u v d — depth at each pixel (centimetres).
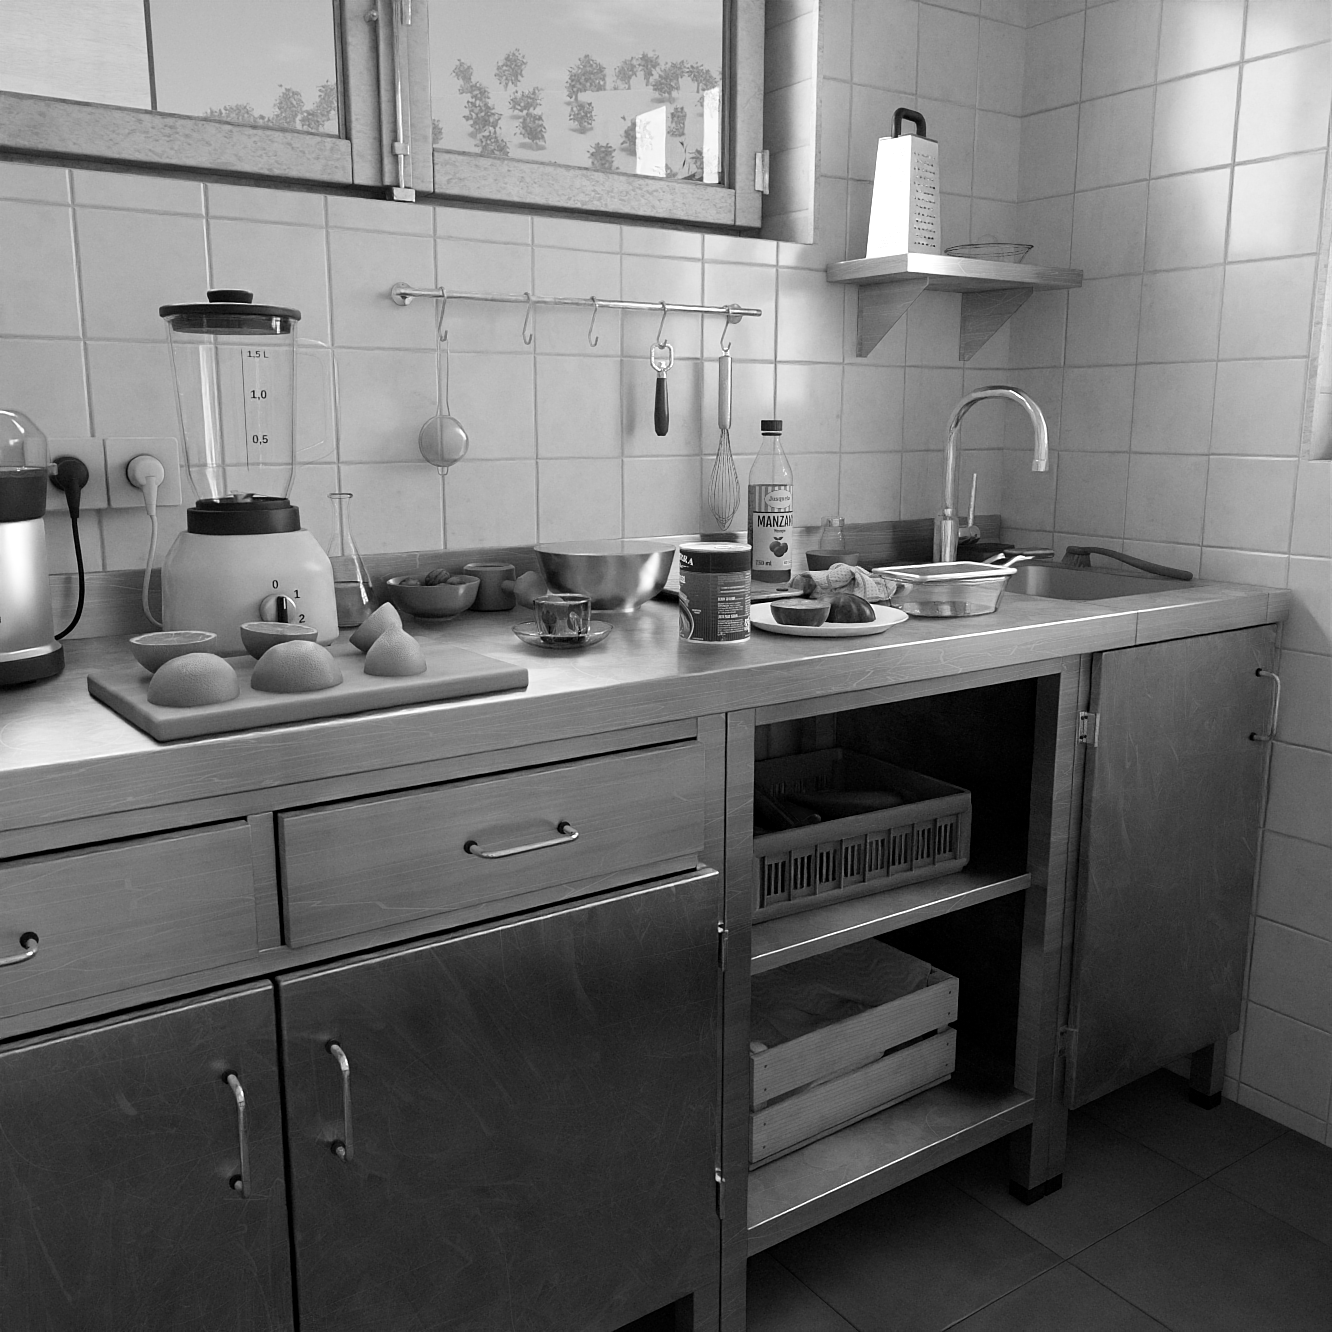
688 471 200.7
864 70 208.0
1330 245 187.0
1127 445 219.2
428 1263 125.6
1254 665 195.1
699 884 138.0
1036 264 231.0
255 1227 114.3
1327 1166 197.3
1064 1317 164.2
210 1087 109.8
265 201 157.4
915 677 150.9
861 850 168.6
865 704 151.0
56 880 99.9
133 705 108.7
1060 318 227.9
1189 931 196.5
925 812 172.8
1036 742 176.2
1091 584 218.3
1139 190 212.1
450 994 122.2
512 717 120.1
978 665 157.0
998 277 206.5
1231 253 200.0
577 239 182.9
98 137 154.0
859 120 209.1
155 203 150.3
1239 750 196.5
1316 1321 163.6
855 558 203.2
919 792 186.2
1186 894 194.4
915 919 166.8
